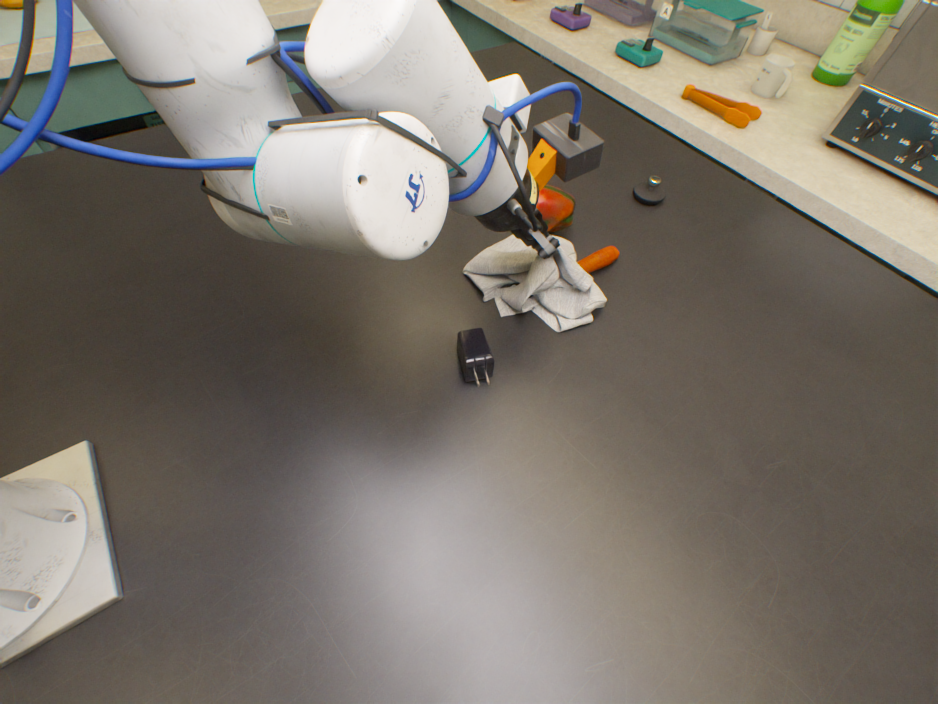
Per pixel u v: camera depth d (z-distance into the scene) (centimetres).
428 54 29.0
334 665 38.3
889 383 58.5
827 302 66.7
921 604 43.2
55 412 50.7
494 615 41.0
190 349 56.6
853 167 87.5
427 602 41.4
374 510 46.0
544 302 61.6
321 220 30.5
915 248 73.6
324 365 56.1
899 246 74.5
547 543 44.9
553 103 99.4
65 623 38.1
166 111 30.5
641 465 50.2
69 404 51.4
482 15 133.2
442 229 72.5
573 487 48.4
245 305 61.2
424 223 32.5
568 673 38.7
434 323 60.9
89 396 52.1
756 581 43.7
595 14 130.4
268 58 31.0
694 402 55.4
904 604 43.1
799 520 47.4
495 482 48.3
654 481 49.2
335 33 28.7
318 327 59.6
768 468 50.7
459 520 45.8
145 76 28.6
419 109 31.2
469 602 41.5
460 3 139.0
